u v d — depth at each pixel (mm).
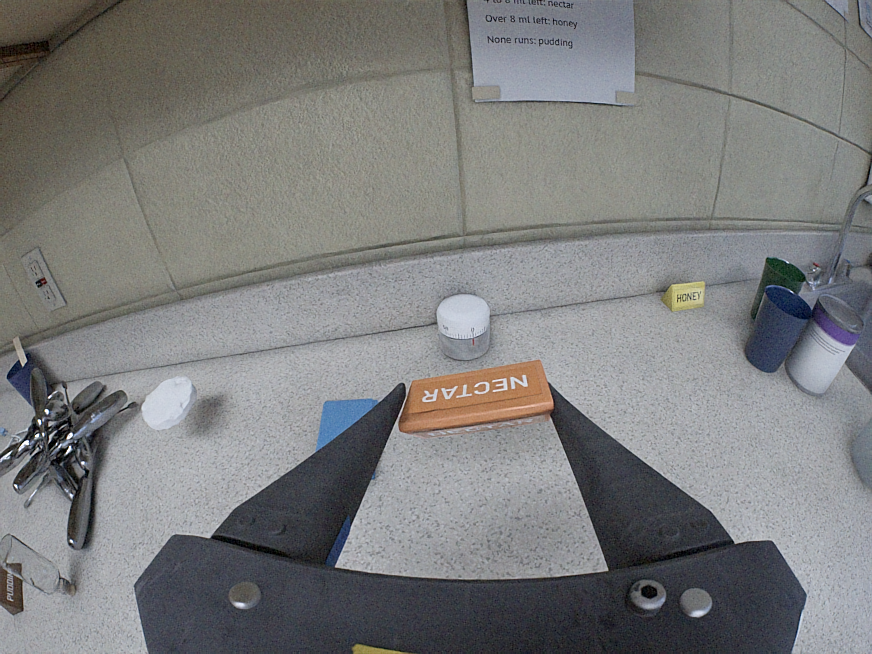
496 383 171
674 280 490
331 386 415
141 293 413
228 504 293
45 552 202
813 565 156
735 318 434
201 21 230
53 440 286
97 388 419
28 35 111
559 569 231
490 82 321
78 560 211
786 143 364
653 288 495
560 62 309
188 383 335
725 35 269
